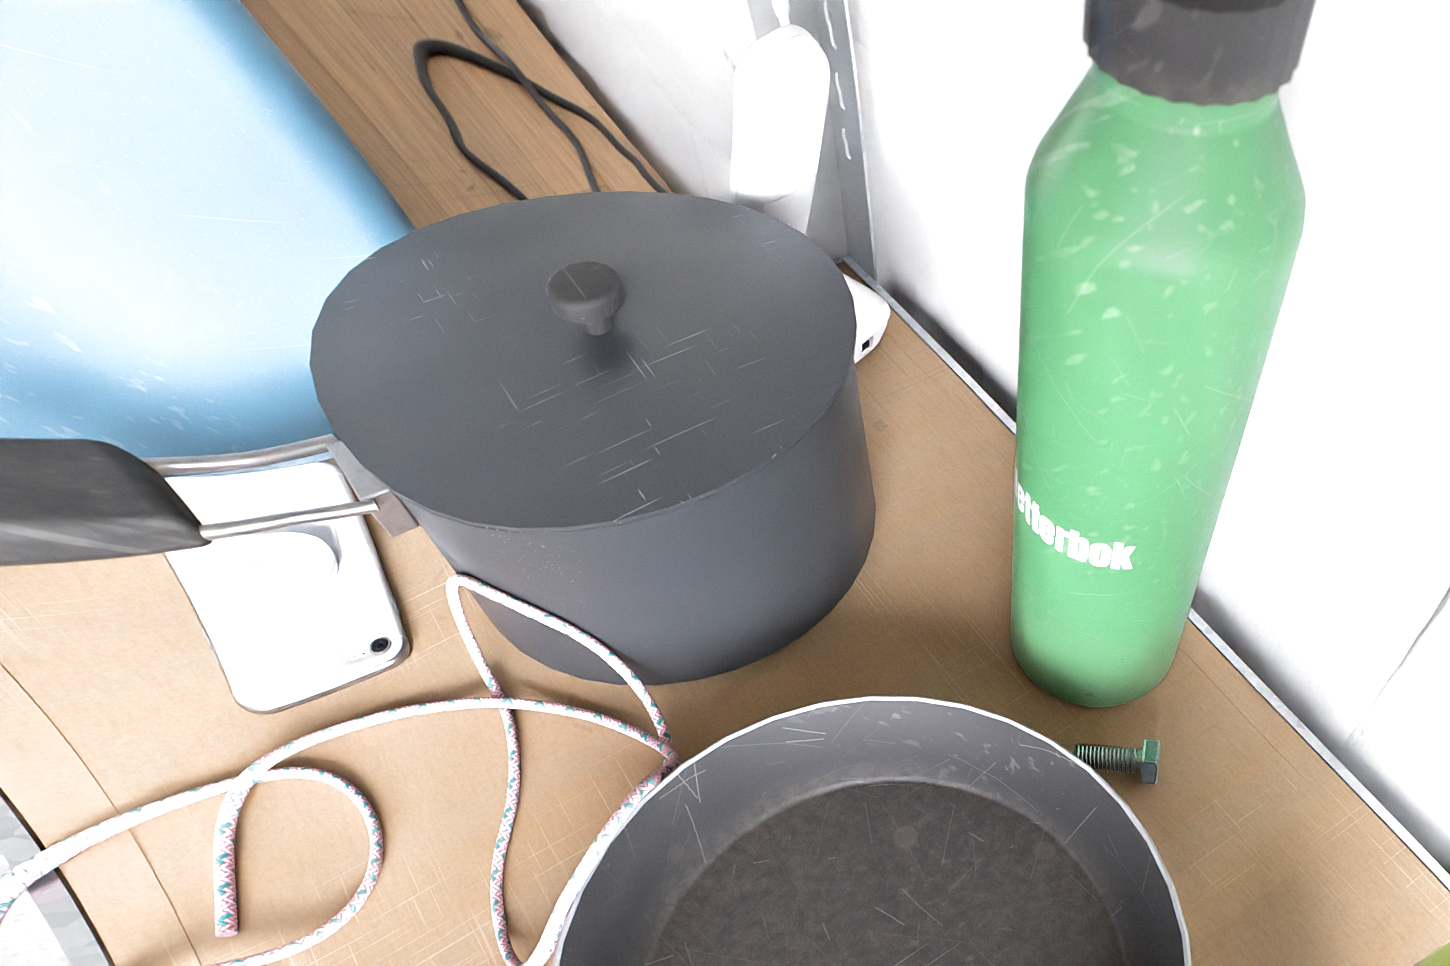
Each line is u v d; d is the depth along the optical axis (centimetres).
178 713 38.5
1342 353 32.6
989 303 49.9
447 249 36.6
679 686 40.7
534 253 36.7
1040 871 37.5
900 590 44.0
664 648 37.9
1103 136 21.9
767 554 36.4
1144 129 21.4
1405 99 25.8
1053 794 37.0
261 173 46.9
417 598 42.0
